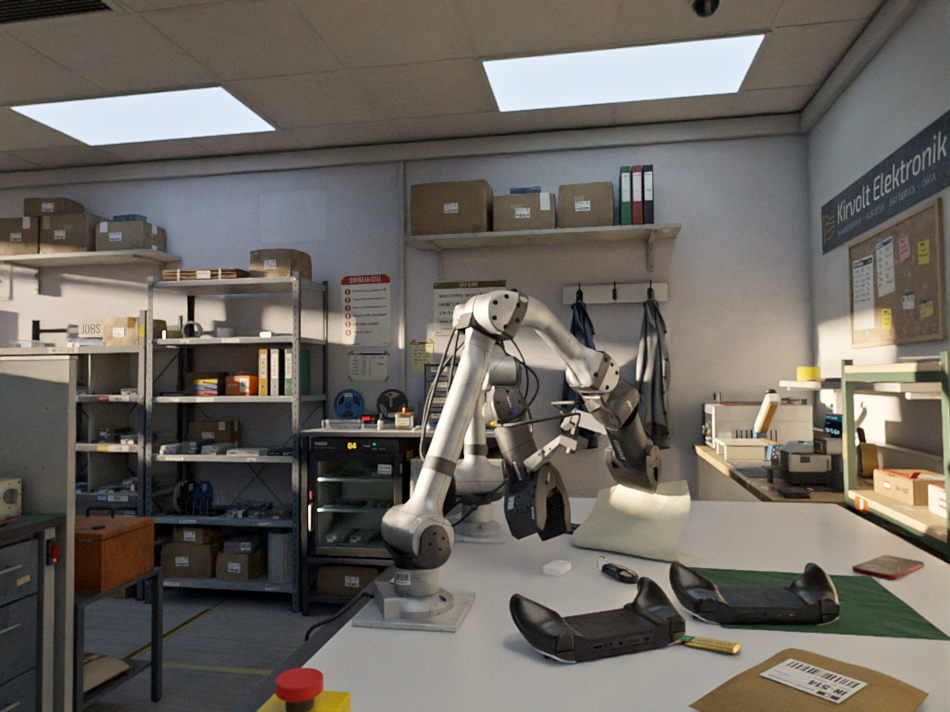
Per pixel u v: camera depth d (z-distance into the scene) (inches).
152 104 131.85
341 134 149.80
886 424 103.73
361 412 146.70
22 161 166.09
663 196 144.54
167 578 146.16
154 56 113.06
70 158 164.19
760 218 140.76
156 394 154.12
